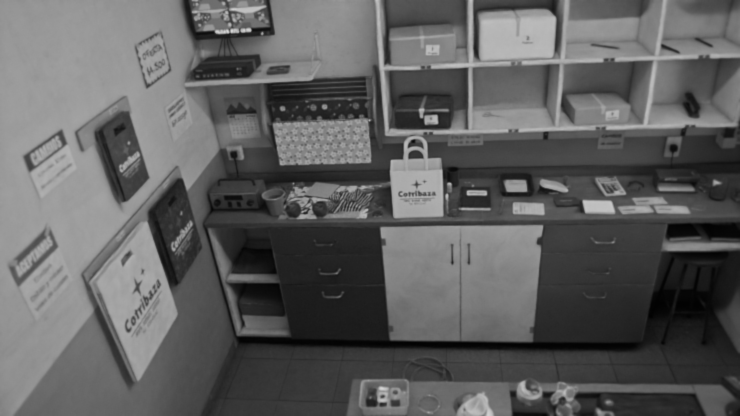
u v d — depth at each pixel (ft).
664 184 9.401
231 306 10.582
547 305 9.720
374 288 9.923
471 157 10.065
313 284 10.039
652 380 9.568
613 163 9.835
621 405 5.580
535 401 5.702
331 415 9.507
